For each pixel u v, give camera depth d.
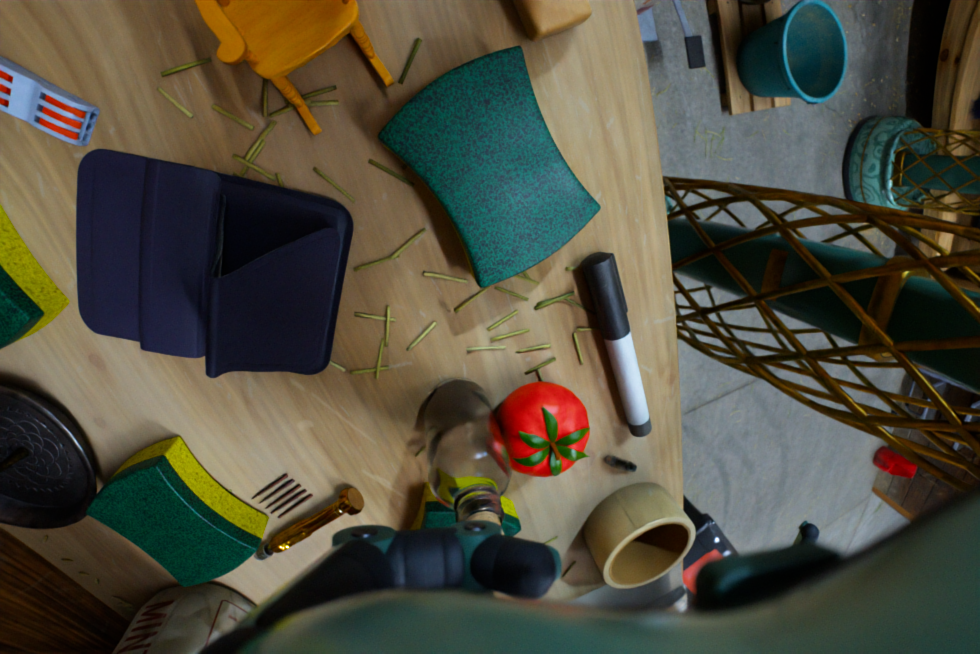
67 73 0.111
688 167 1.108
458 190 0.153
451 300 0.200
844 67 0.818
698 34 0.941
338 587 0.052
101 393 0.168
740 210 1.217
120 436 0.180
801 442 1.912
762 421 1.725
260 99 0.140
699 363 1.453
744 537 2.180
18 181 0.120
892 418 0.281
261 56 0.104
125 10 0.109
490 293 0.204
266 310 0.136
